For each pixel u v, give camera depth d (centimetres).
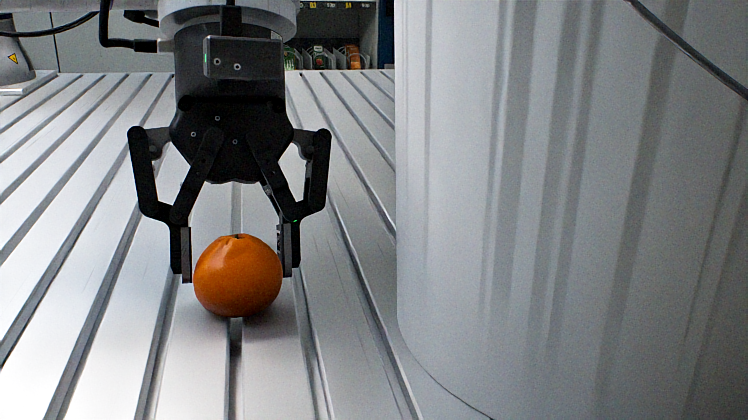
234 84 39.5
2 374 35.3
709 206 24.4
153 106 105.5
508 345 30.4
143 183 40.5
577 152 25.3
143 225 55.7
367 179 69.0
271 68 35.2
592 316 27.5
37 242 51.9
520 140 26.6
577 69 24.2
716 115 23.0
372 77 133.2
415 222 34.2
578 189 25.8
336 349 38.2
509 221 28.2
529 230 27.6
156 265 48.3
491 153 27.8
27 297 43.4
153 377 37.2
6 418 31.9
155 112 97.9
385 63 250.0
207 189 64.9
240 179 42.7
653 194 24.7
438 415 32.7
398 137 35.6
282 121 43.6
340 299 44.0
